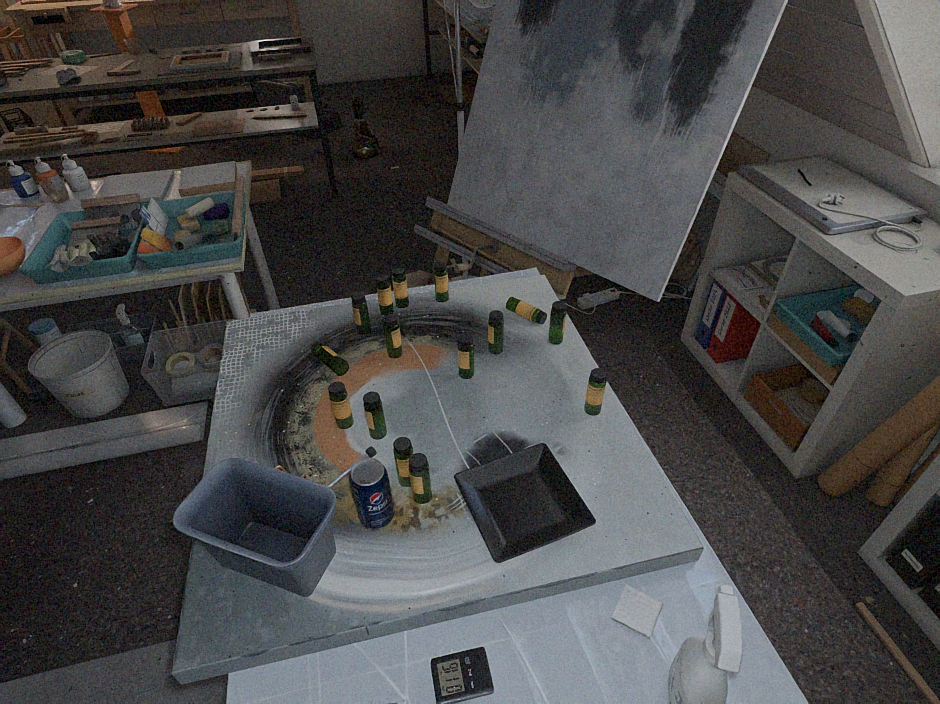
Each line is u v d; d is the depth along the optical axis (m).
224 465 0.868
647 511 0.950
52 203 2.084
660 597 0.884
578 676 0.802
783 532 1.827
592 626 0.853
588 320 2.669
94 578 1.756
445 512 0.955
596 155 1.726
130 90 3.024
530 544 0.884
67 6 4.016
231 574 0.880
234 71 3.059
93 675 1.545
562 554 0.895
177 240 1.811
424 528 0.933
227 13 4.308
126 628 1.640
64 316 2.773
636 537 0.914
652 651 0.825
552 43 1.766
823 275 1.913
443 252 2.228
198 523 0.833
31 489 2.010
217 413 1.136
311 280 2.966
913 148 1.687
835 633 1.591
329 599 0.847
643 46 1.586
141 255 1.683
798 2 1.607
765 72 2.178
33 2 4.097
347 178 3.891
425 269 3.023
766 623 1.615
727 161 2.580
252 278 2.990
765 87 2.293
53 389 2.132
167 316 2.756
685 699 0.708
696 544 0.903
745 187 1.965
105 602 1.699
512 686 0.794
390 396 1.161
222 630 0.817
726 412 2.220
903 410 1.620
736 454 2.065
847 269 1.618
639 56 1.597
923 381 1.766
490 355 1.250
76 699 1.501
